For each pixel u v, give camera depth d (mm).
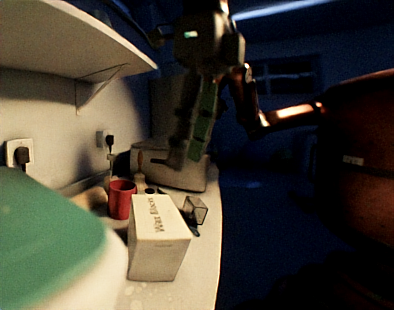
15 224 99
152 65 418
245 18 1226
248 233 685
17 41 273
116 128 790
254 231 663
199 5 105
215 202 335
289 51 1057
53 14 198
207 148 433
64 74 523
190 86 136
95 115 676
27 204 130
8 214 112
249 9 1018
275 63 1437
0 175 209
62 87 554
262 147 1624
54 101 534
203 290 112
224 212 1123
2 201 133
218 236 207
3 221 101
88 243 81
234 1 1042
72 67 453
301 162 963
